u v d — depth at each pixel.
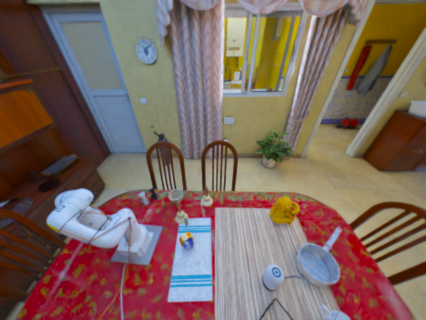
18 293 0.855
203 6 1.430
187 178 2.381
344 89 3.431
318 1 1.407
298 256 0.754
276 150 2.263
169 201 1.111
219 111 2.215
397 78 2.054
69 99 2.103
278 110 2.282
